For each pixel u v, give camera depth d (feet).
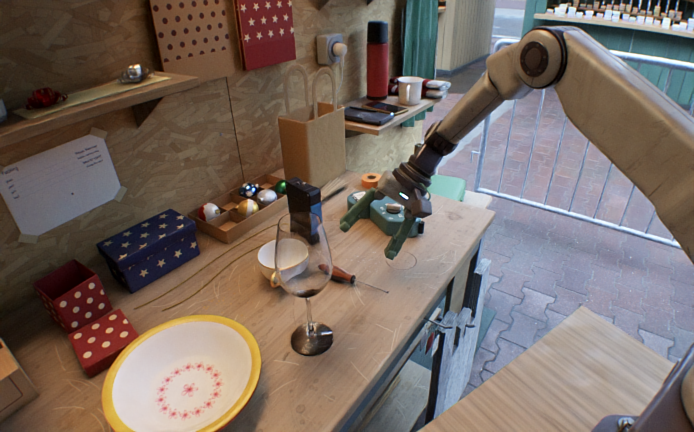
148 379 1.801
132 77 2.267
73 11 2.077
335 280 2.459
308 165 3.320
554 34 1.267
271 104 3.601
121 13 2.307
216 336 1.960
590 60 1.185
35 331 2.095
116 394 1.622
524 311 5.993
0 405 1.562
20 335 2.063
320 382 1.834
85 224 2.515
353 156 5.011
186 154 3.021
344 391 1.790
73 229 2.455
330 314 2.211
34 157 2.139
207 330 1.975
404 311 2.217
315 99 3.144
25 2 1.854
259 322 2.171
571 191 9.274
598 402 1.807
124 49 2.397
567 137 12.404
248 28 3.011
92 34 2.208
